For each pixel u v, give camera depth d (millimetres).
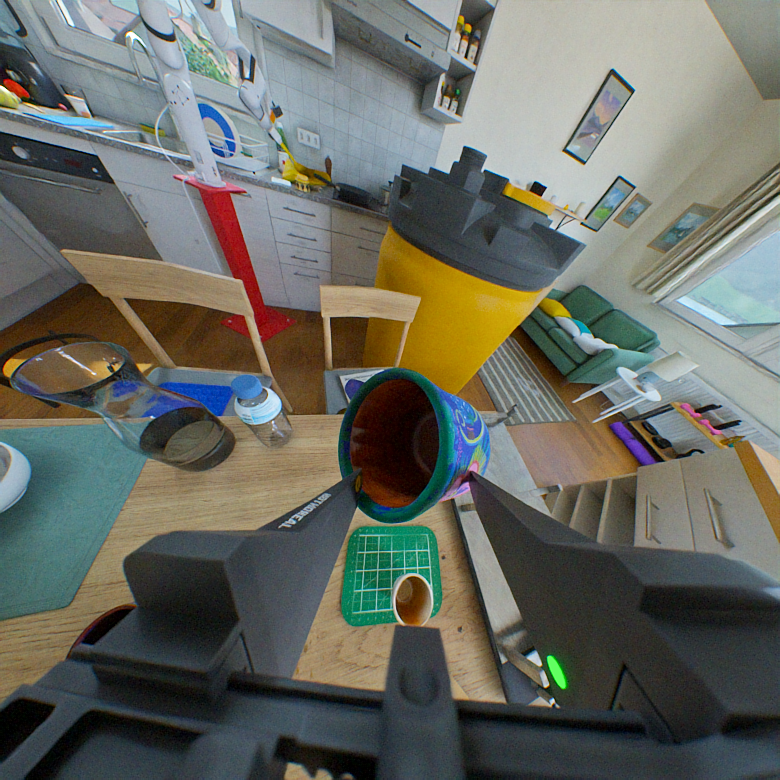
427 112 1246
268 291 1609
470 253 672
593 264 2487
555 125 1440
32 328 1087
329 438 444
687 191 1833
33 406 877
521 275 713
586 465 1603
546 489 435
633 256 2210
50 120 809
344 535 91
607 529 815
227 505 325
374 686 251
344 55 1083
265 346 1472
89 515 273
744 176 1548
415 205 675
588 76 1269
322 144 1348
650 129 1523
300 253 1425
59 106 944
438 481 80
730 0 1035
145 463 328
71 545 252
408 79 1183
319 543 72
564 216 1972
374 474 137
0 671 189
